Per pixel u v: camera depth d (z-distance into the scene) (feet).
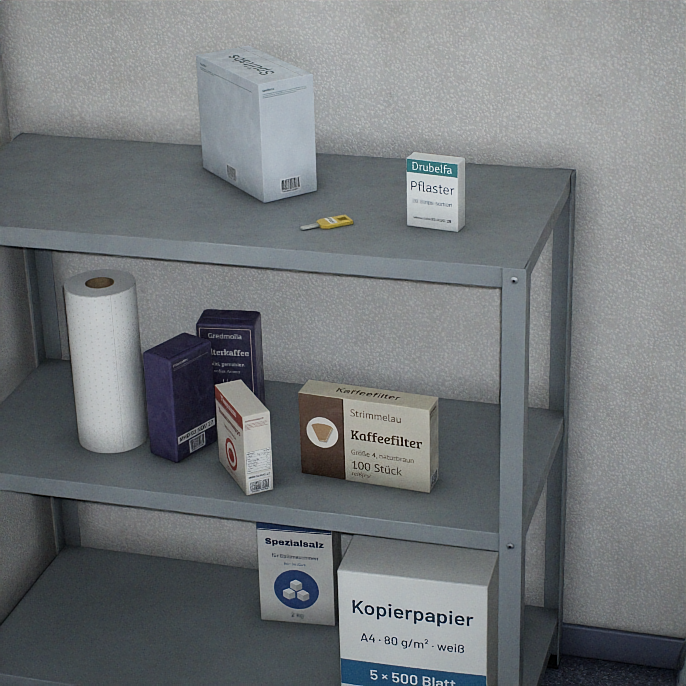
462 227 7.970
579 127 8.628
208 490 8.530
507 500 7.997
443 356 9.348
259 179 8.311
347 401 8.396
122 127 9.316
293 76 8.194
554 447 8.892
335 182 8.568
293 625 9.623
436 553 8.700
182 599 9.886
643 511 9.399
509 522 8.042
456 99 8.743
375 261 7.701
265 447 8.411
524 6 8.457
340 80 8.870
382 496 8.432
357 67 8.817
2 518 9.857
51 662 9.370
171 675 9.234
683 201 8.636
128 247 8.014
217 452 8.877
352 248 7.783
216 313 9.026
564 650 9.850
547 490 9.420
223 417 8.583
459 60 8.656
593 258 8.888
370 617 8.649
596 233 8.829
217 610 9.776
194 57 9.038
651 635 9.674
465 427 9.049
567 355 8.960
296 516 8.364
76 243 8.081
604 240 8.832
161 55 9.084
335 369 9.561
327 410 8.456
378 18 8.682
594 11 8.374
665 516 9.375
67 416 9.283
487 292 9.126
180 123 9.213
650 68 8.412
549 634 9.479
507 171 8.644
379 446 8.436
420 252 7.719
